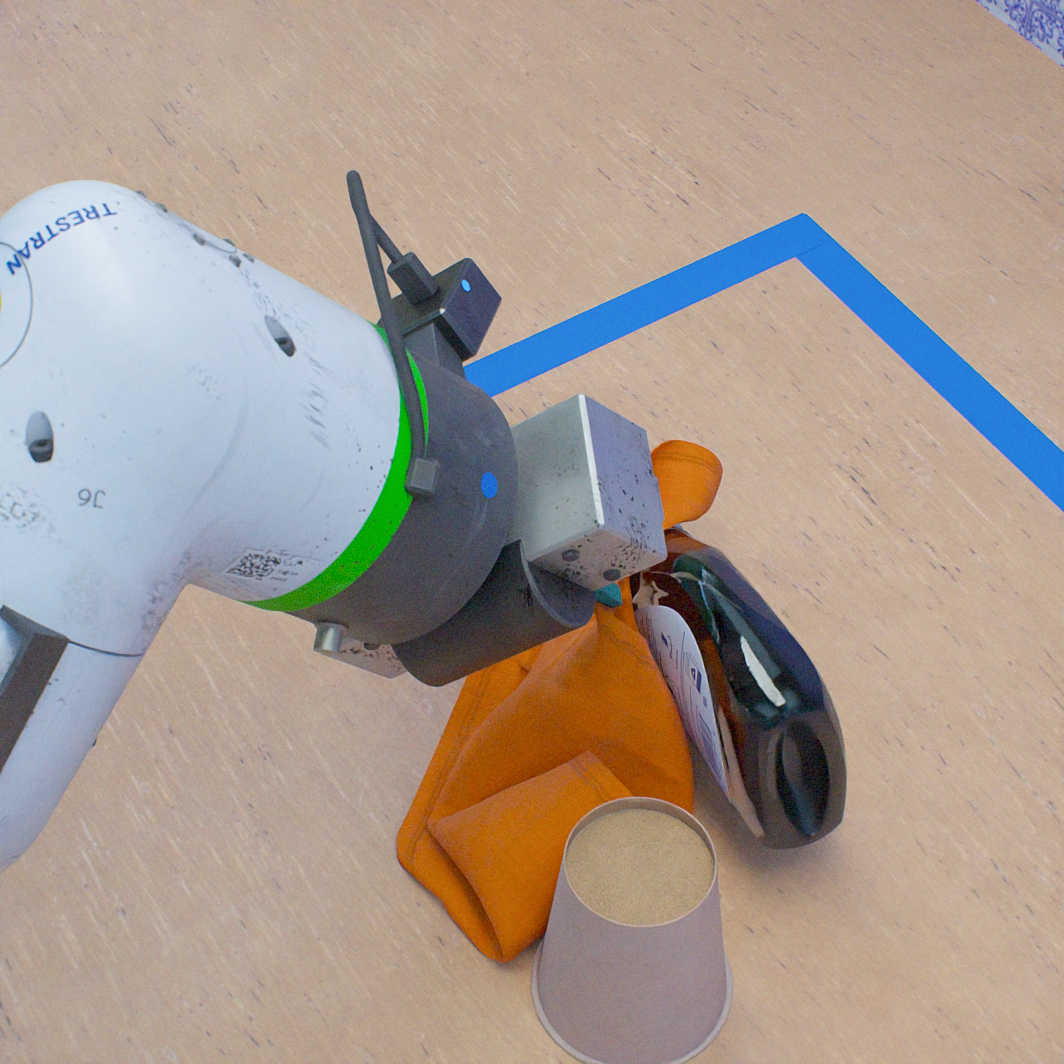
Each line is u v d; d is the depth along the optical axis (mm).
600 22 1279
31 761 639
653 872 790
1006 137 1206
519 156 1195
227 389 627
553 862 836
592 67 1249
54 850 892
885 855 890
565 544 743
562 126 1212
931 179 1181
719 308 1112
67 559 618
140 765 920
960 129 1211
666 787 880
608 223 1157
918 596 983
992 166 1189
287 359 647
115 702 667
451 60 1254
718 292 1120
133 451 616
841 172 1185
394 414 683
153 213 628
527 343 1094
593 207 1166
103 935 865
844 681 950
